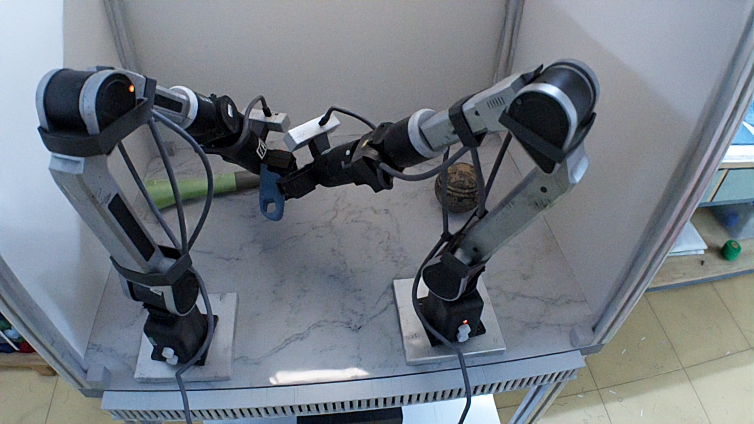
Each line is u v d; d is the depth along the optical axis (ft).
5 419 4.272
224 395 2.044
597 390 4.876
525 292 2.507
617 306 1.998
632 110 1.914
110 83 1.240
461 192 2.768
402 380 2.133
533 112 1.246
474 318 2.117
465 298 2.065
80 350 2.090
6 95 1.593
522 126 1.289
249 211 2.959
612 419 4.600
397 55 3.185
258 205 3.002
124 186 2.856
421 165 3.335
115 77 1.259
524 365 2.186
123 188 2.839
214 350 2.150
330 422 3.279
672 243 1.718
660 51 1.662
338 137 3.585
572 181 1.369
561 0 2.405
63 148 1.257
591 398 4.807
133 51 2.829
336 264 2.645
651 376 4.962
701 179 1.478
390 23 3.012
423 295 2.424
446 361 2.198
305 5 2.850
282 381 2.104
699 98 1.481
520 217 1.576
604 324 2.108
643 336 5.387
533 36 2.830
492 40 3.178
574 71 1.312
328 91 3.316
